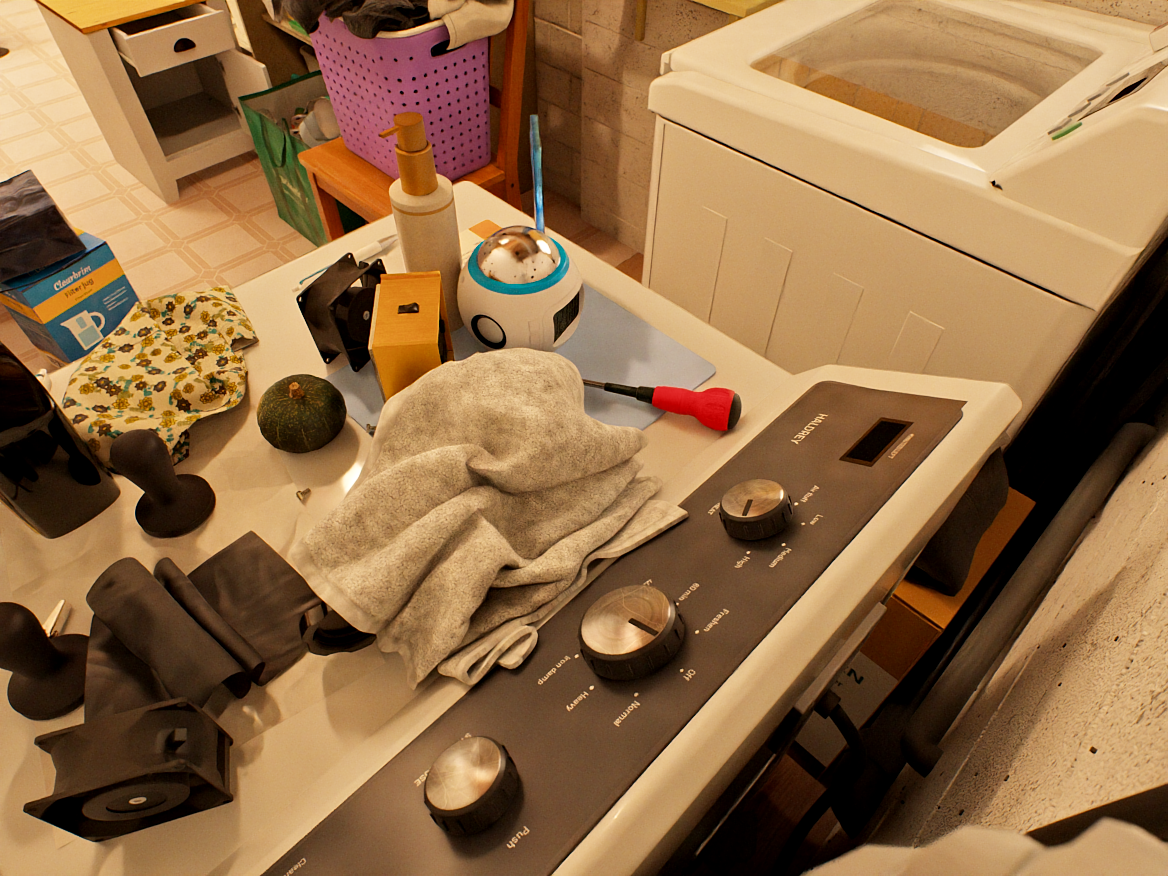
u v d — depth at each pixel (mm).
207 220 2482
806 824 900
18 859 431
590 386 679
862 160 922
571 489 561
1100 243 781
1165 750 282
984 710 702
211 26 2242
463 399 530
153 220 2480
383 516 497
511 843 357
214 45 2277
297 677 504
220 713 488
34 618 454
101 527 583
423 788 403
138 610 481
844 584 437
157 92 2690
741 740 385
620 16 1929
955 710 793
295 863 389
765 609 432
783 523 478
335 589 474
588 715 408
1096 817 250
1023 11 1229
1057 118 979
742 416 668
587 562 511
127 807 419
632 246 2391
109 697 476
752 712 391
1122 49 1130
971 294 914
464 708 444
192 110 2697
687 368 704
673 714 390
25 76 3193
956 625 1097
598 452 551
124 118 2325
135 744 399
